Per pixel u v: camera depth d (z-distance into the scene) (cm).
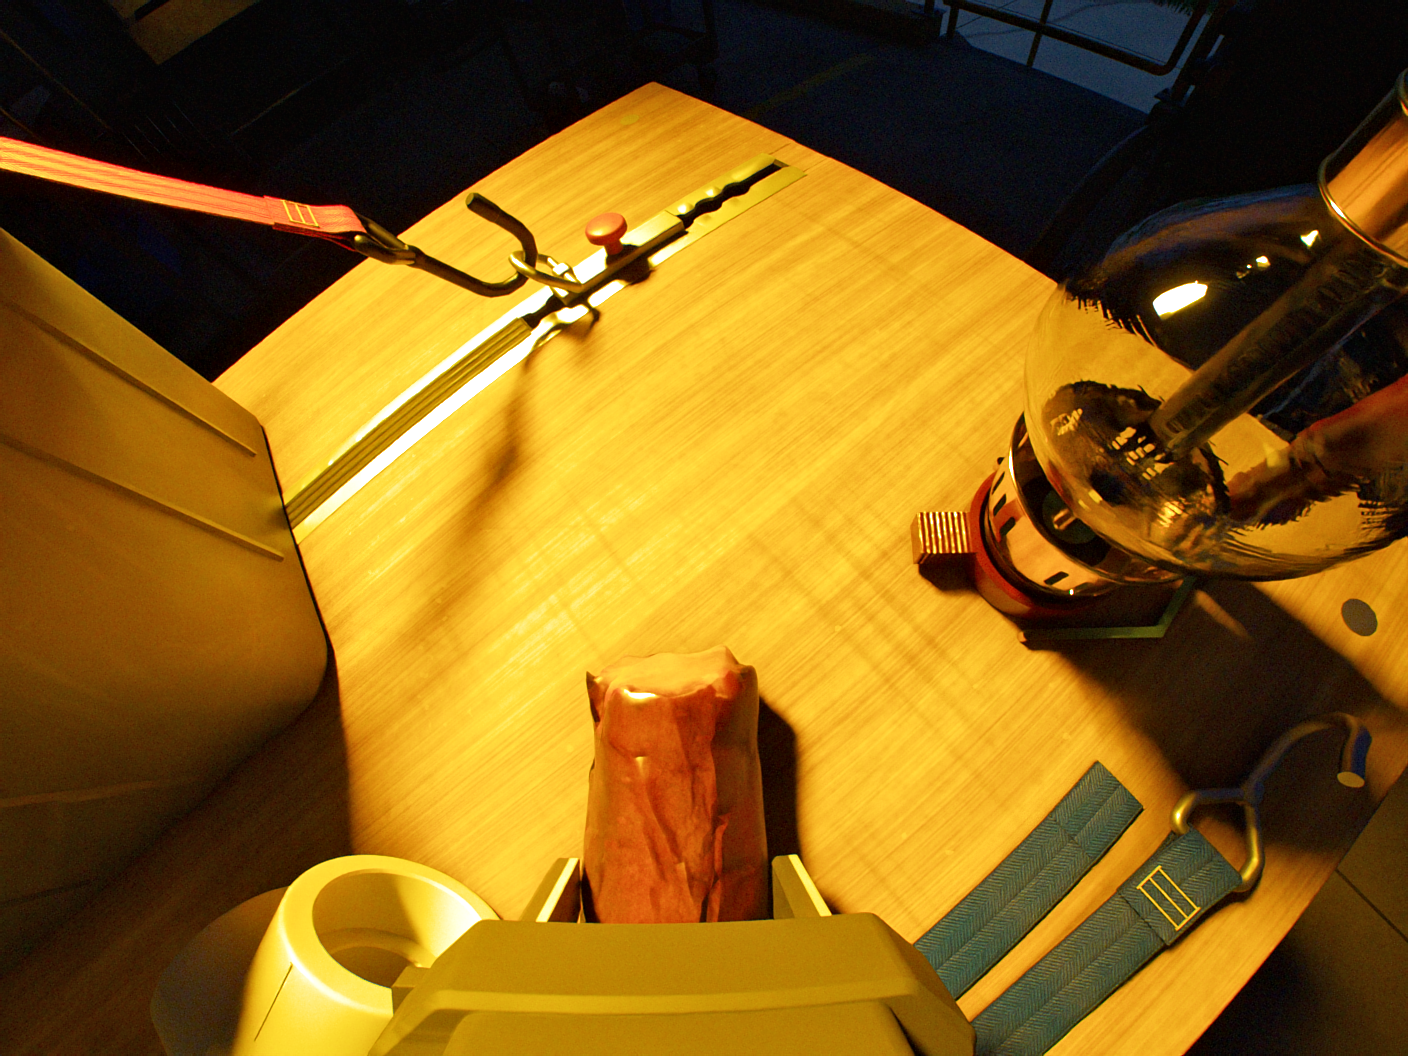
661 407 26.6
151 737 16.6
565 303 30.3
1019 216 131.9
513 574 24.5
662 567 23.4
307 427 31.4
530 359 29.6
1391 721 15.7
